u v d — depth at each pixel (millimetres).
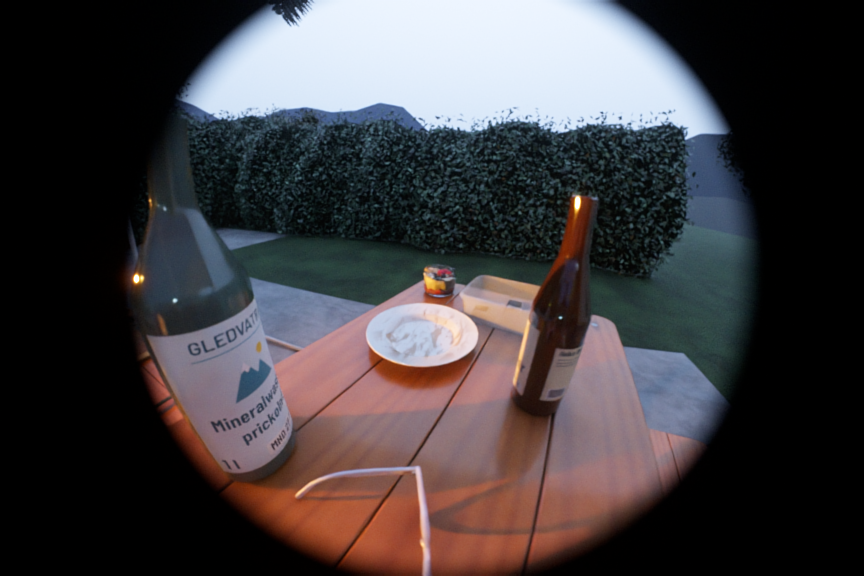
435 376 327
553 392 249
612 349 395
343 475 165
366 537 141
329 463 196
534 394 258
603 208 3388
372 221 4236
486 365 354
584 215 208
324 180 4458
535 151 3626
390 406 272
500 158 3442
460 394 298
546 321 233
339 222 4933
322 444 214
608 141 2996
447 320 451
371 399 279
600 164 3022
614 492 172
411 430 243
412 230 3936
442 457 215
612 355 379
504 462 210
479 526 155
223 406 136
